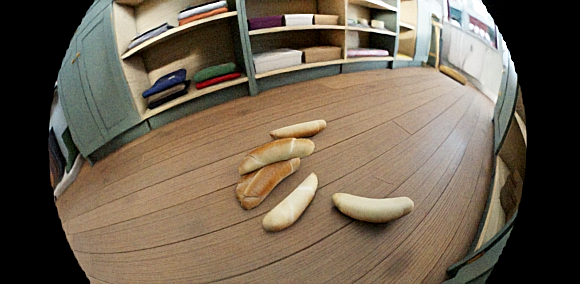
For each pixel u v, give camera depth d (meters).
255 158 0.377
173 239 0.302
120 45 0.373
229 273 0.256
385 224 0.306
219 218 0.353
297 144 0.366
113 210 0.333
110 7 0.186
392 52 1.083
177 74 0.699
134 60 0.534
